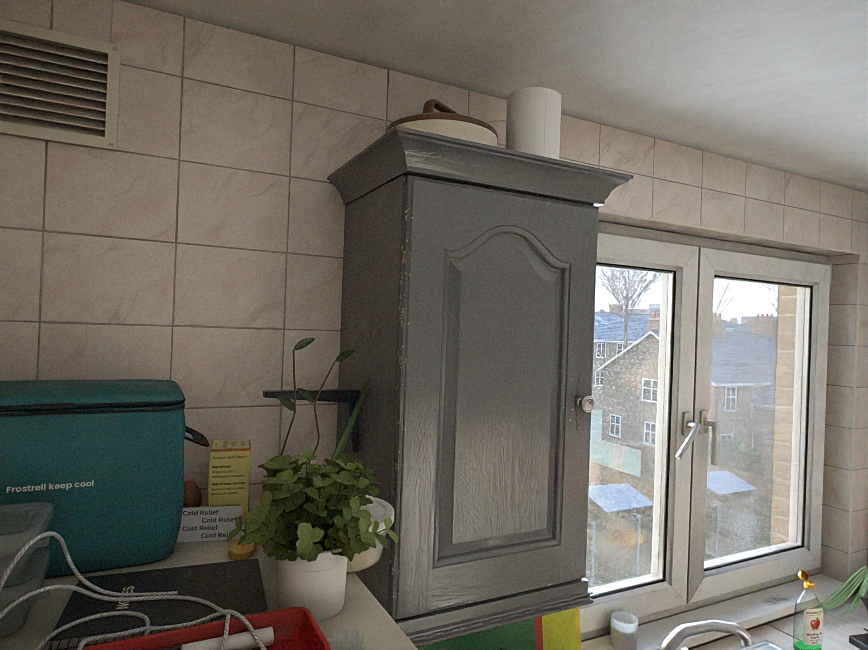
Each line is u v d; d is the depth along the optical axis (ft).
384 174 3.222
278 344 3.729
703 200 5.596
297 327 3.784
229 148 3.574
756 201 5.974
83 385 2.581
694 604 6.100
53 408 2.352
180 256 3.454
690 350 5.909
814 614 5.574
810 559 6.938
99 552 2.433
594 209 3.582
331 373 3.896
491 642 4.408
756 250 6.503
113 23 3.277
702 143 5.381
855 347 6.886
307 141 3.799
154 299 3.393
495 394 3.261
